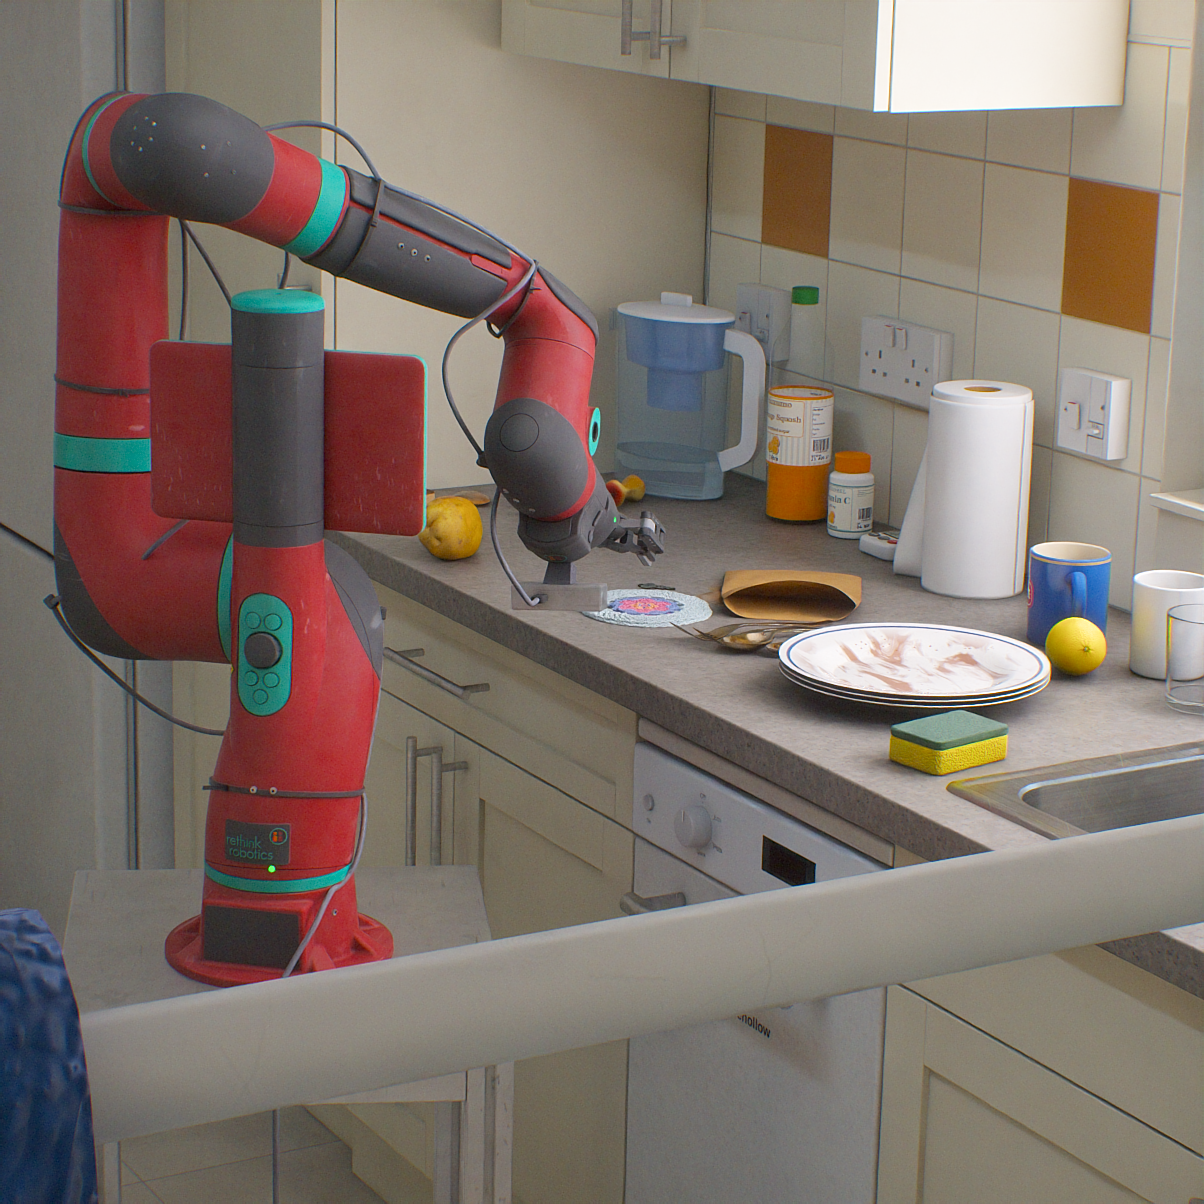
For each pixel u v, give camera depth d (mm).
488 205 3816
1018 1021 2591
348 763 2748
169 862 4412
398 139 3733
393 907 2940
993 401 3305
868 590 3387
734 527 3674
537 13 3660
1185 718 2928
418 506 2708
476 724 3420
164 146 2608
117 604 2792
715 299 3985
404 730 3584
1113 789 2755
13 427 4475
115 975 2753
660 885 3094
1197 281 3213
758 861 2917
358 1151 3991
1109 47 3210
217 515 2750
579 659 3123
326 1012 285
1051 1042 2554
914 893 319
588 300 3919
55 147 4200
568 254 3889
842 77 3123
